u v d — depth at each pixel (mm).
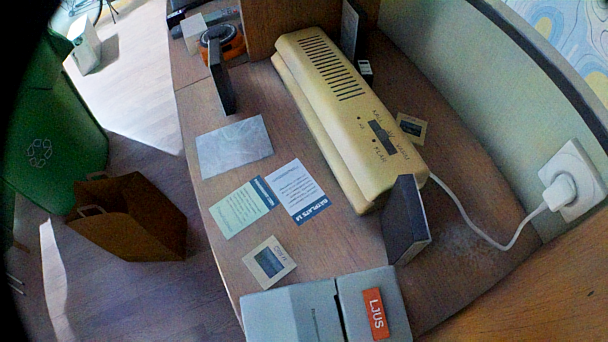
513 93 350
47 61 653
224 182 411
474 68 400
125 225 773
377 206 385
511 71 335
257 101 474
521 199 416
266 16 437
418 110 479
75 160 997
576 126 269
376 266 372
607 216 201
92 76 1567
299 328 262
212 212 391
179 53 534
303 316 267
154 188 883
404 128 460
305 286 280
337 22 514
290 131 450
